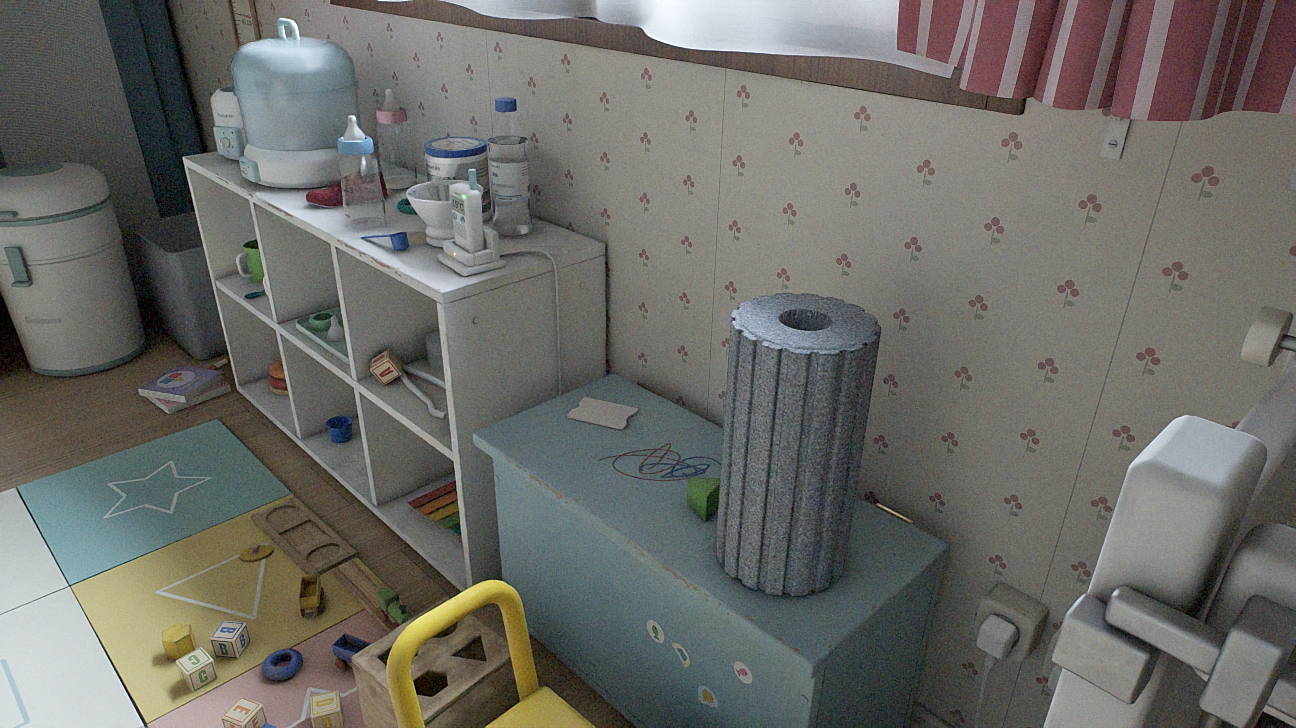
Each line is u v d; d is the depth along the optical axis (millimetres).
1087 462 922
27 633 1392
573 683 1325
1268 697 203
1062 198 855
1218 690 210
